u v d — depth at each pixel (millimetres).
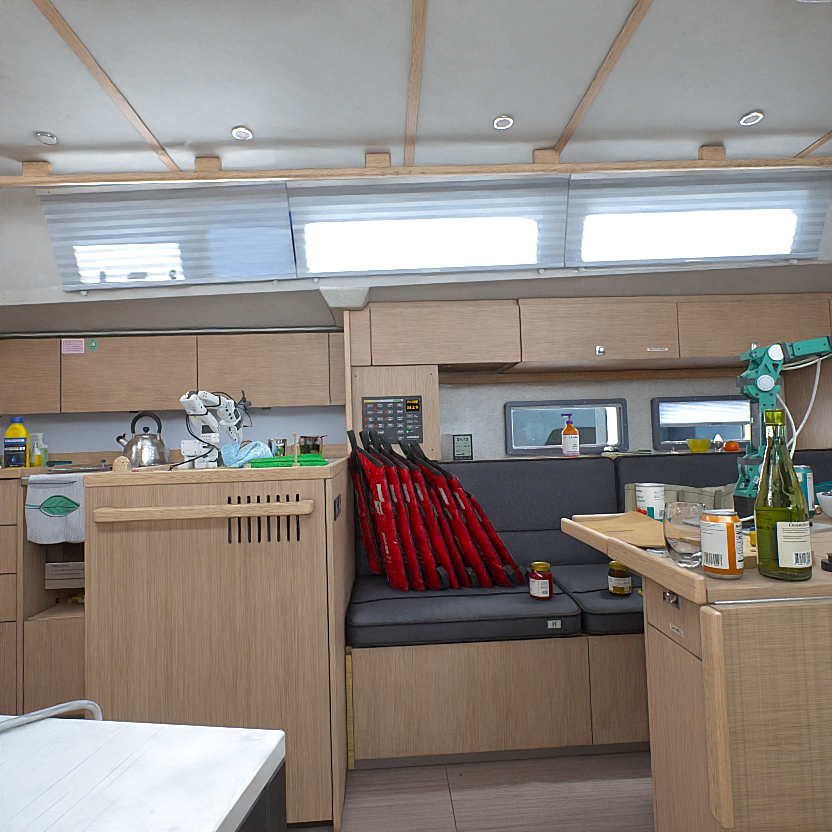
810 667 861
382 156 1837
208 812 260
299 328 2494
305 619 1360
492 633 1615
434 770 1574
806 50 1405
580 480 2215
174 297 2182
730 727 849
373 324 2254
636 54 1400
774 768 850
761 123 1737
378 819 1378
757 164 1856
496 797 1448
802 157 1952
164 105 1549
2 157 1796
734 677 853
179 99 1524
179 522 1355
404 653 1611
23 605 1922
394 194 2016
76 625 1925
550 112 1641
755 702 853
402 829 1340
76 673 1917
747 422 2720
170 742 323
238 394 2430
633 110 1644
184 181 1838
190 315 2333
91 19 1230
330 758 1347
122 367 2409
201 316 2345
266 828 305
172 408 2412
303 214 2035
